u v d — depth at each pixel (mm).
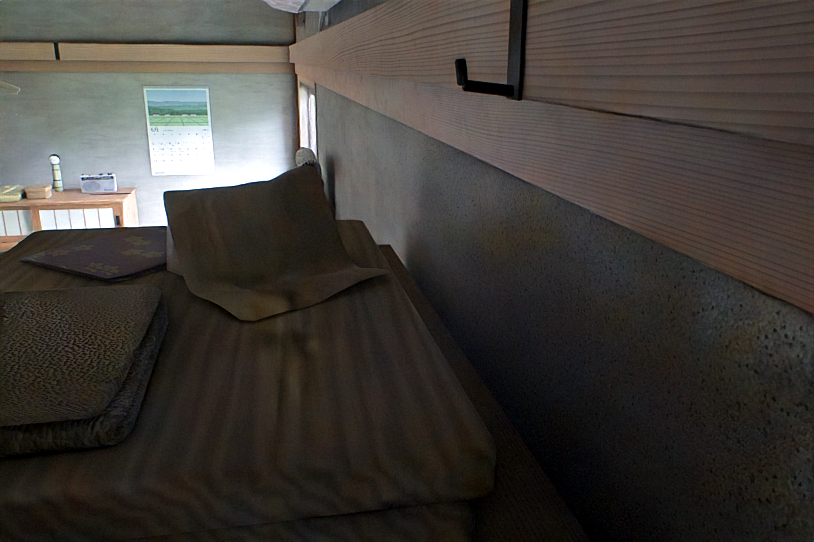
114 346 314
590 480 442
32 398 265
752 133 215
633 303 378
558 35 352
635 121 344
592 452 437
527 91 397
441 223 796
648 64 271
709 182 289
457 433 284
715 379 310
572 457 468
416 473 270
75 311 355
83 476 252
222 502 257
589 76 321
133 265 489
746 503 294
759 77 211
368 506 271
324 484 264
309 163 2091
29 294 381
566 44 343
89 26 3783
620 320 393
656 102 267
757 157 260
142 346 332
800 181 239
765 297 276
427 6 625
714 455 314
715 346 309
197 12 3868
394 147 1068
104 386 276
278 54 3978
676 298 337
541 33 373
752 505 290
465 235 700
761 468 283
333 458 265
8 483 247
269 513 263
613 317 401
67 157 3963
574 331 455
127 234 575
